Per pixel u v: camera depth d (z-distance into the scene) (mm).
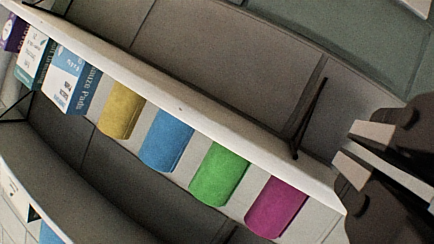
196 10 538
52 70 451
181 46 549
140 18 573
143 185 582
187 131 384
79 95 445
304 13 482
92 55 350
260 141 333
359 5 451
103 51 384
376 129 58
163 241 576
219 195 363
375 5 441
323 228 485
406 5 410
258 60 510
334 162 79
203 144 543
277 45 499
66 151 644
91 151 618
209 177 360
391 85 442
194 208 553
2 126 566
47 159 594
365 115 460
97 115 609
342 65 469
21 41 522
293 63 493
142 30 576
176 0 549
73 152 637
